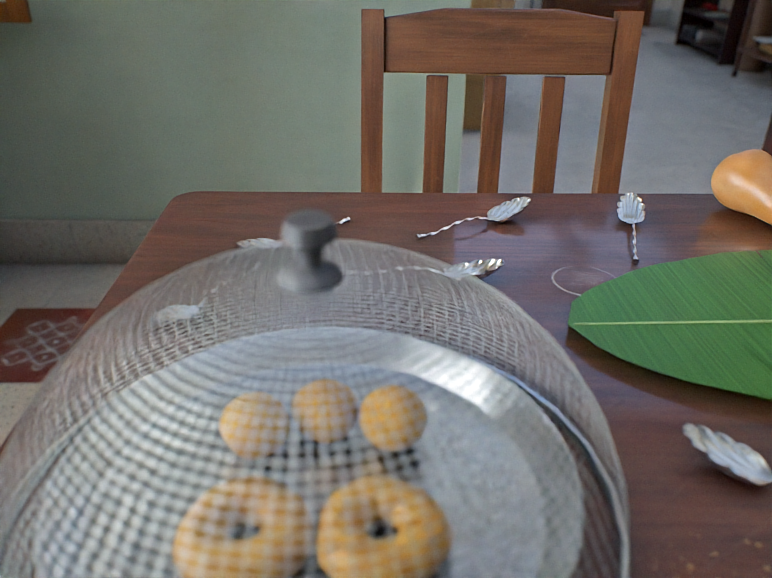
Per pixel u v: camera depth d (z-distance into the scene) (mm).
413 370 499
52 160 2176
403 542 342
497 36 1010
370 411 417
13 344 1910
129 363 514
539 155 1073
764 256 659
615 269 655
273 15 1985
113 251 2310
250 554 335
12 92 2079
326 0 1968
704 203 802
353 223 743
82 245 2299
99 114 2111
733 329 546
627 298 588
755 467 421
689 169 3233
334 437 420
